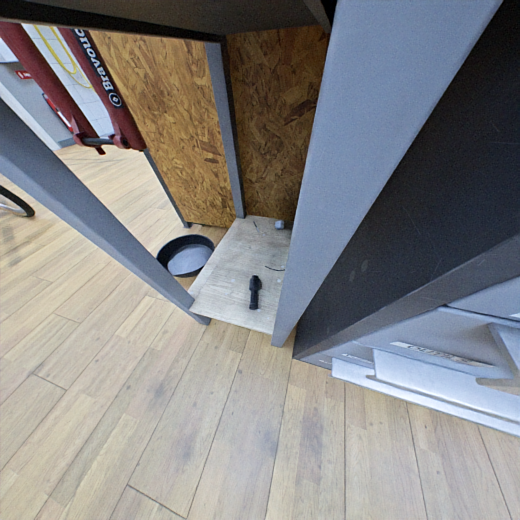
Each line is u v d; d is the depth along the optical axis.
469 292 0.081
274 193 0.697
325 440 0.459
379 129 0.064
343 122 0.065
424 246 0.093
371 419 0.482
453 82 0.102
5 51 1.741
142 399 0.533
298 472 0.426
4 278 0.878
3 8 0.114
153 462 0.446
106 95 0.341
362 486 0.408
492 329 0.095
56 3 0.124
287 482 0.416
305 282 0.173
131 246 0.276
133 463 0.447
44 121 2.180
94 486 0.425
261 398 0.522
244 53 0.407
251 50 0.400
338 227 0.105
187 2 0.138
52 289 0.820
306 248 0.130
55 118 2.262
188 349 0.621
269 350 0.608
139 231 1.086
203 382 0.555
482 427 0.463
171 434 0.479
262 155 0.588
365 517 0.380
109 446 0.469
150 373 0.577
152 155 0.712
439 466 0.423
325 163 0.078
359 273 0.171
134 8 0.144
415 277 0.094
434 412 0.486
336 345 0.244
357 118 0.063
